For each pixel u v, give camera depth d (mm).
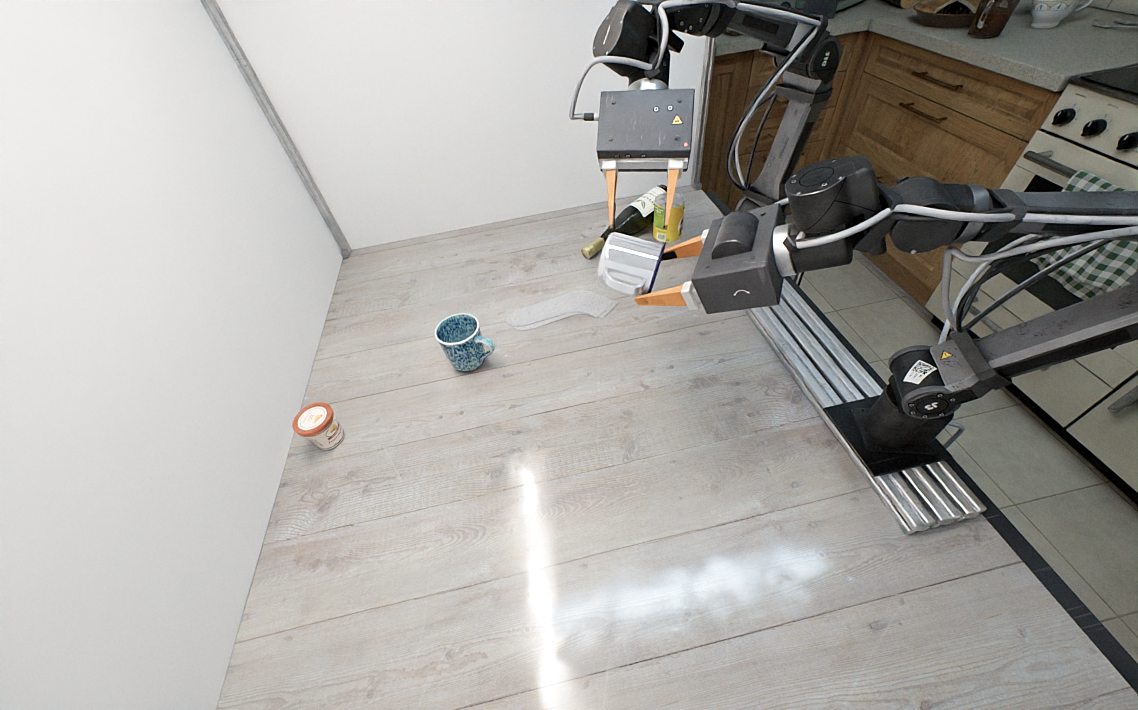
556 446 776
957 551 604
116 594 475
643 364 884
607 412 814
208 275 713
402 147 1118
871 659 534
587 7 988
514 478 742
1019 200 405
